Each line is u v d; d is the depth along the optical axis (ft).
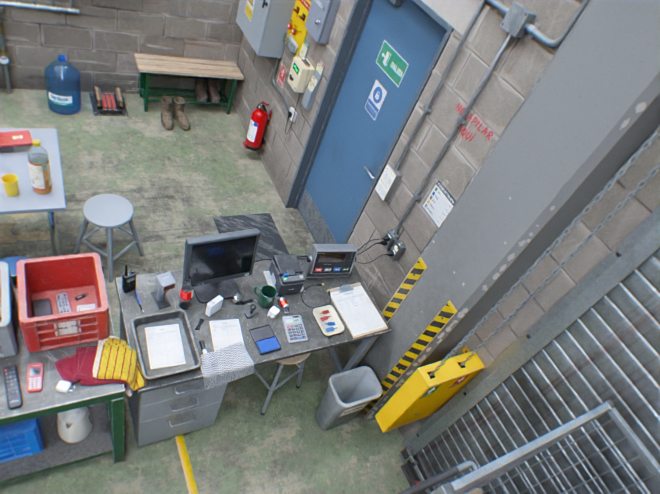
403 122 8.601
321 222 12.371
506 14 6.278
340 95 10.963
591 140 4.959
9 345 5.514
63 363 5.853
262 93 14.014
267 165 14.235
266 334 7.311
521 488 6.819
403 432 9.616
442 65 7.637
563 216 5.712
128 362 6.058
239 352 6.944
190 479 7.776
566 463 6.126
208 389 7.118
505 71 6.605
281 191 13.542
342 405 8.148
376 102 9.803
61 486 7.103
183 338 6.793
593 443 5.781
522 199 5.795
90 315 5.778
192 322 7.038
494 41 6.702
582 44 4.922
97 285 6.158
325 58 10.728
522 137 5.699
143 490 7.448
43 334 5.689
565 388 6.043
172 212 11.854
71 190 11.259
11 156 8.185
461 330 7.485
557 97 5.243
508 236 6.037
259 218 12.716
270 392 8.599
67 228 10.462
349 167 10.951
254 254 7.405
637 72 4.480
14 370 5.551
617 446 5.502
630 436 4.286
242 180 13.618
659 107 4.638
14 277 6.262
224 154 14.185
